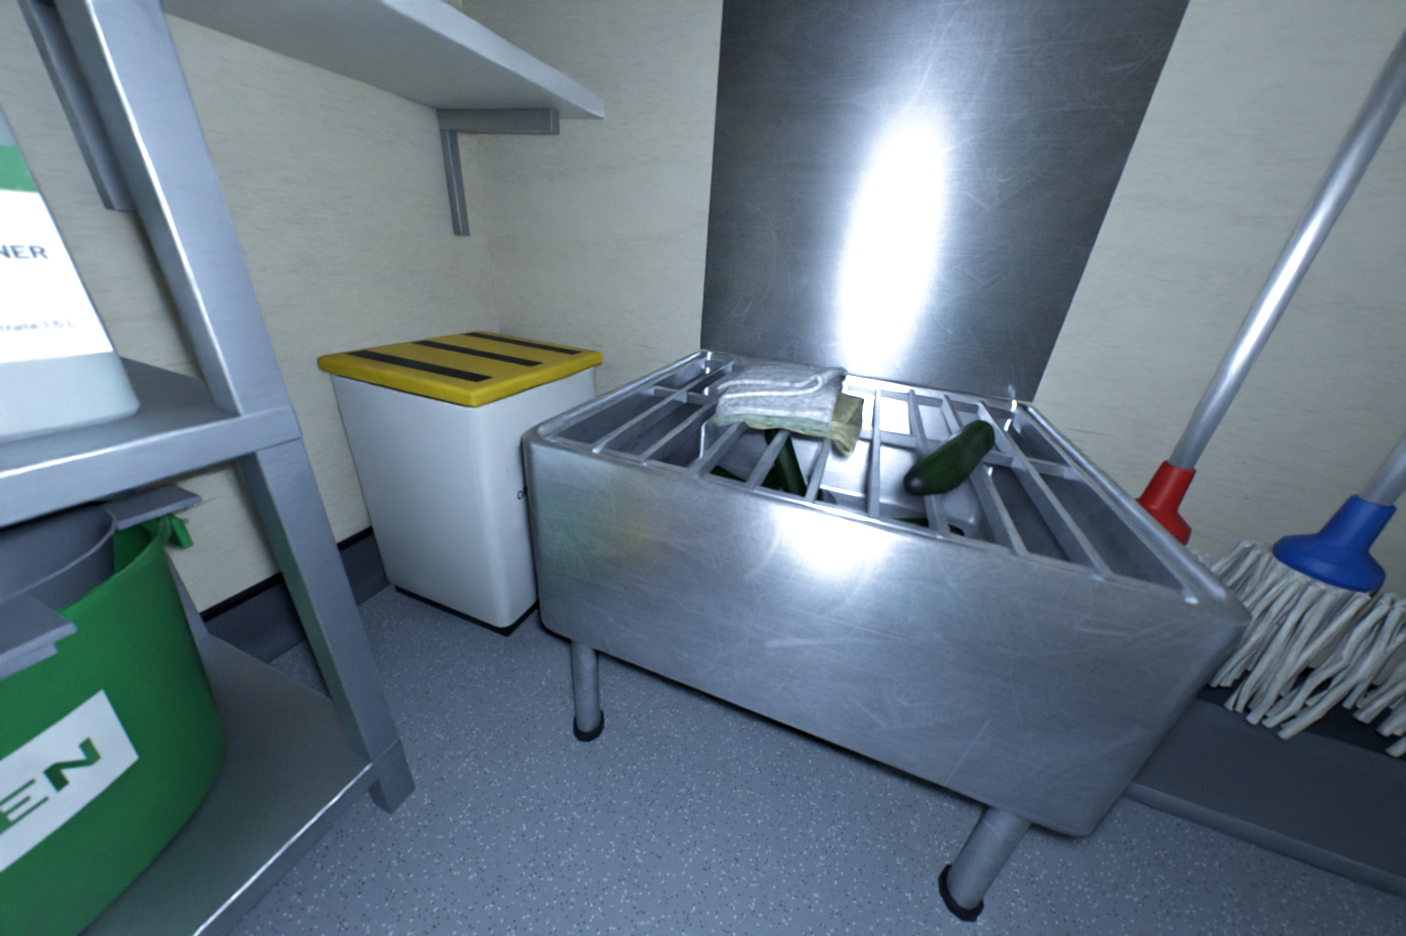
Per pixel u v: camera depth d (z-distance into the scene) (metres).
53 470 0.235
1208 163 0.524
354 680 0.422
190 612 0.558
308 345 0.646
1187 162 0.530
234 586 0.623
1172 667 0.276
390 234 0.721
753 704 0.417
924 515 0.764
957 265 0.640
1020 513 0.594
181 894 0.361
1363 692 0.583
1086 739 0.313
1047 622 0.293
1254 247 0.536
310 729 0.484
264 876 0.380
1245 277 0.548
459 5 0.750
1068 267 0.598
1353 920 0.487
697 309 0.802
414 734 0.580
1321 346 0.546
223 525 0.598
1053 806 0.343
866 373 0.736
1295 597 0.529
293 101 0.576
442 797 0.519
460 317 0.876
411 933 0.417
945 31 0.556
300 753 0.462
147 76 0.238
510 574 0.686
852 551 0.323
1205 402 0.522
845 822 0.530
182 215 0.260
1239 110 0.501
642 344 0.866
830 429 0.476
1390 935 0.477
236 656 0.555
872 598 0.332
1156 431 0.634
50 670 0.296
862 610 0.339
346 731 0.452
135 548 0.409
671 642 0.425
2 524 0.224
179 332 0.523
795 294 0.730
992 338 0.657
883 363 0.721
